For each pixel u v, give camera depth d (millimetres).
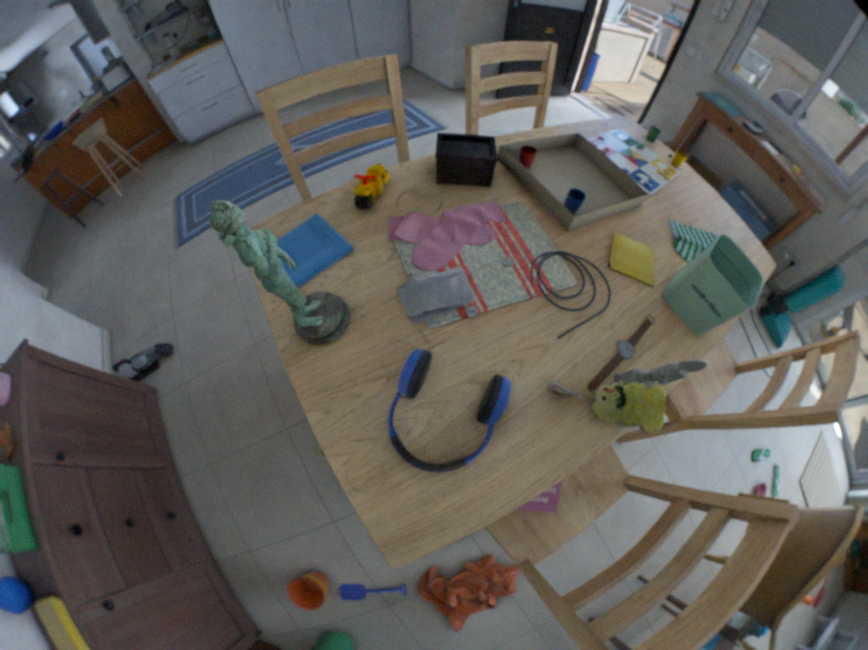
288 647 819
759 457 1010
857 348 285
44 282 1644
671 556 910
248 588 931
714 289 425
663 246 605
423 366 445
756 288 404
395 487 449
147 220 1734
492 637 850
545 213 635
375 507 438
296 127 732
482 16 1495
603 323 538
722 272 488
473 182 652
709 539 319
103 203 1912
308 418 491
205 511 1058
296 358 529
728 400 1157
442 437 476
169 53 1321
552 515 668
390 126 848
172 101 1549
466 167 610
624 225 626
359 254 603
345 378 514
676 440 1115
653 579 340
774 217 1144
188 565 791
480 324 543
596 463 709
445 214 601
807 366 439
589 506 668
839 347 352
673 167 729
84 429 692
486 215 613
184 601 643
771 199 1104
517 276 571
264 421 1213
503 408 425
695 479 1036
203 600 724
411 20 1821
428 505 438
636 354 513
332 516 1072
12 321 650
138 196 1876
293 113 2099
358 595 933
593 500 674
